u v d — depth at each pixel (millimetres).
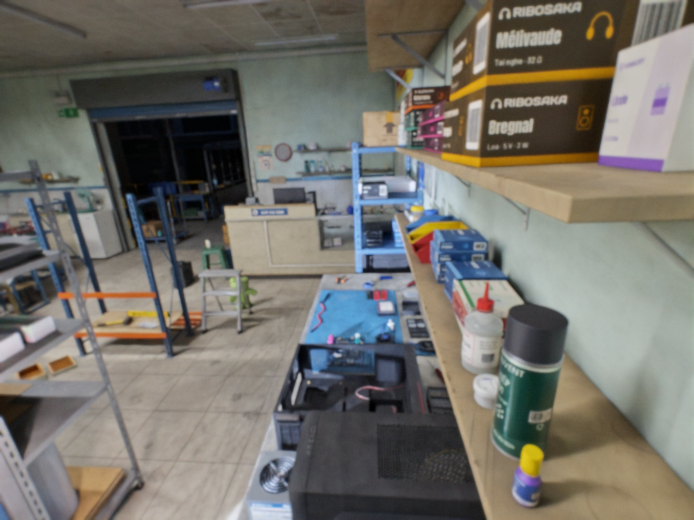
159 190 2970
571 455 438
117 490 1795
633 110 334
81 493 1742
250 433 2245
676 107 284
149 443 2207
